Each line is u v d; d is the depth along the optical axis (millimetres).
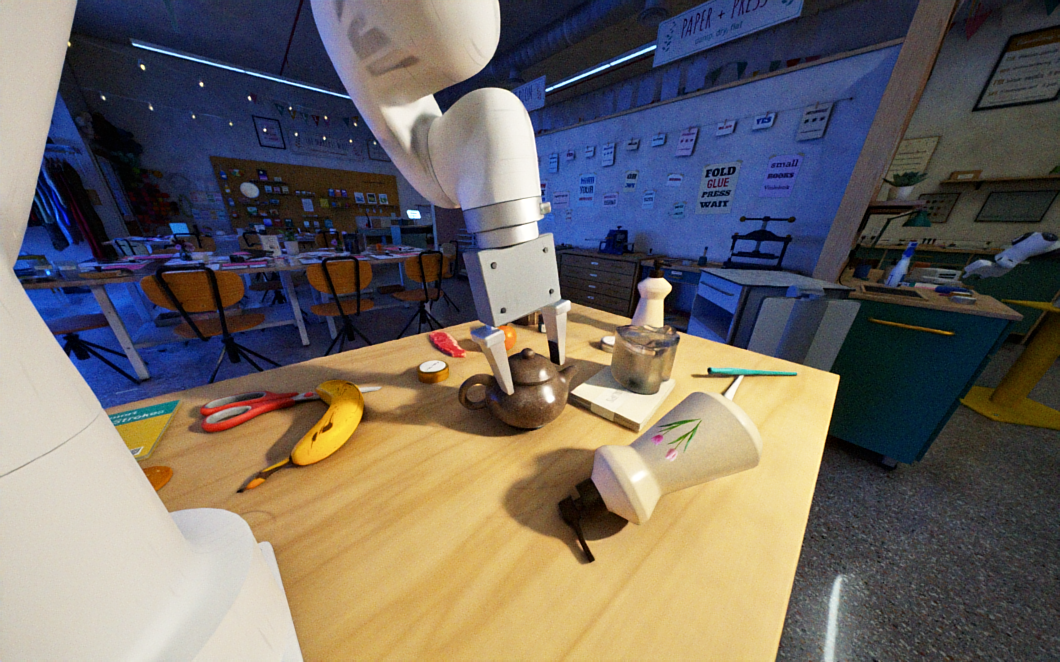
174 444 337
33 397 94
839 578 990
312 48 4906
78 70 4702
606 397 417
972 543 1109
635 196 3245
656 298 623
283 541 240
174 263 2105
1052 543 1115
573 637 188
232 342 1895
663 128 2887
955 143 3327
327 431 319
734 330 1302
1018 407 1941
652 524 259
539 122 7489
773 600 209
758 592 213
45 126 152
